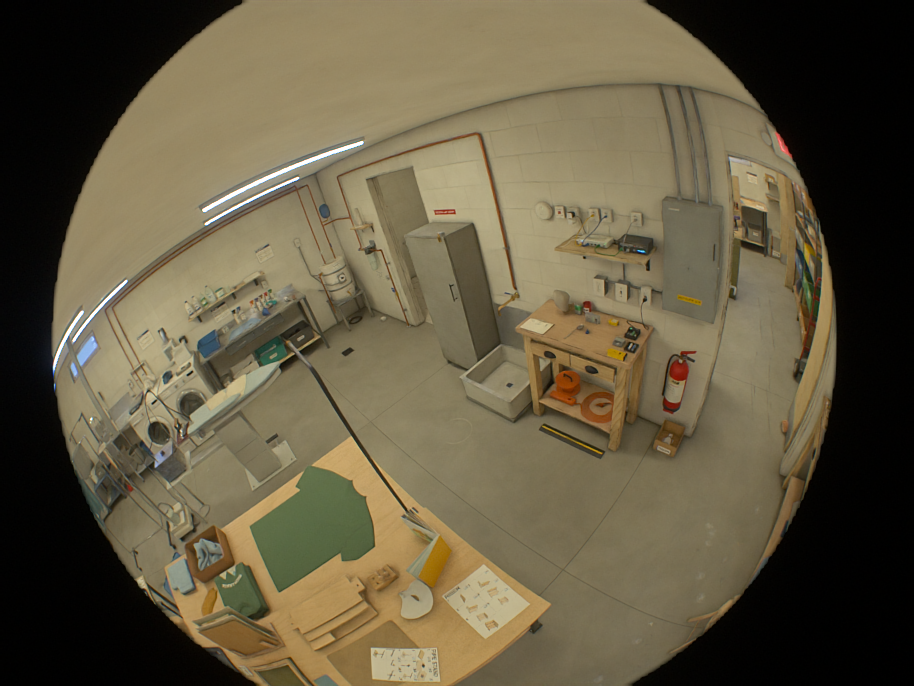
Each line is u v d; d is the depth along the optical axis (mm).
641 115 1237
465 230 2713
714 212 1147
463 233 2708
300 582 1178
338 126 1203
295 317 4989
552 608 1422
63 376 1966
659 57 499
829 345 709
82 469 1228
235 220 3935
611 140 1479
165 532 2283
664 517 1641
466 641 805
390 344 4454
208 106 334
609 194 1706
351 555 1291
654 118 1189
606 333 2029
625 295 1939
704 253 1312
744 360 2362
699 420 2128
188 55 127
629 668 757
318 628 864
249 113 502
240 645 655
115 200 371
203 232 3657
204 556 1223
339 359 4488
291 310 4915
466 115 2101
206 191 1160
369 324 5123
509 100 1779
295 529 1458
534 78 1062
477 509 2206
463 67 735
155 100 170
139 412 2864
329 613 923
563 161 1806
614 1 196
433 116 1993
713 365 1662
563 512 1985
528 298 2758
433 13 312
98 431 2729
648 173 1430
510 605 900
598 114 1428
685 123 1036
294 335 4539
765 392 1948
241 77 303
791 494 909
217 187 1241
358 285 5513
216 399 2618
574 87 1402
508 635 792
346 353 4581
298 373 4477
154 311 3404
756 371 2182
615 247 1758
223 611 711
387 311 5158
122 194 383
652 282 1794
